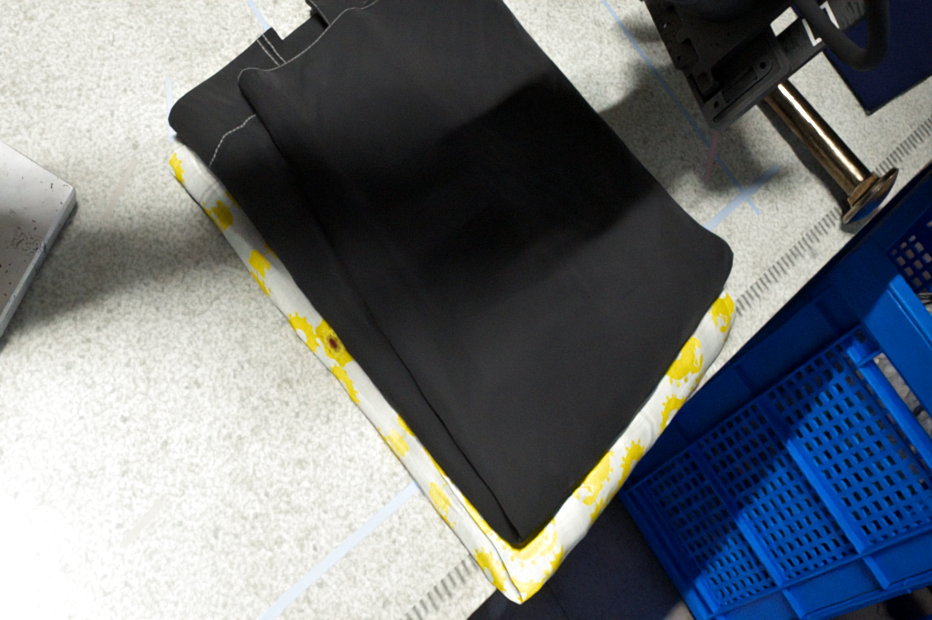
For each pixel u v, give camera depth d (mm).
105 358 461
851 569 1088
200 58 540
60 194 474
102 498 436
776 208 595
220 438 459
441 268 503
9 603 411
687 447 1227
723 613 1311
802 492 1131
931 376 896
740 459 1171
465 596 457
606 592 1351
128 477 442
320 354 480
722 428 1248
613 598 1350
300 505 456
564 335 494
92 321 467
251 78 506
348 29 541
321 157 497
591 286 512
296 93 522
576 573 1352
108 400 454
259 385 474
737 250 575
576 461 464
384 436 470
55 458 438
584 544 1371
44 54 518
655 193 548
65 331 462
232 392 469
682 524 1312
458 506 464
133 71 526
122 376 460
